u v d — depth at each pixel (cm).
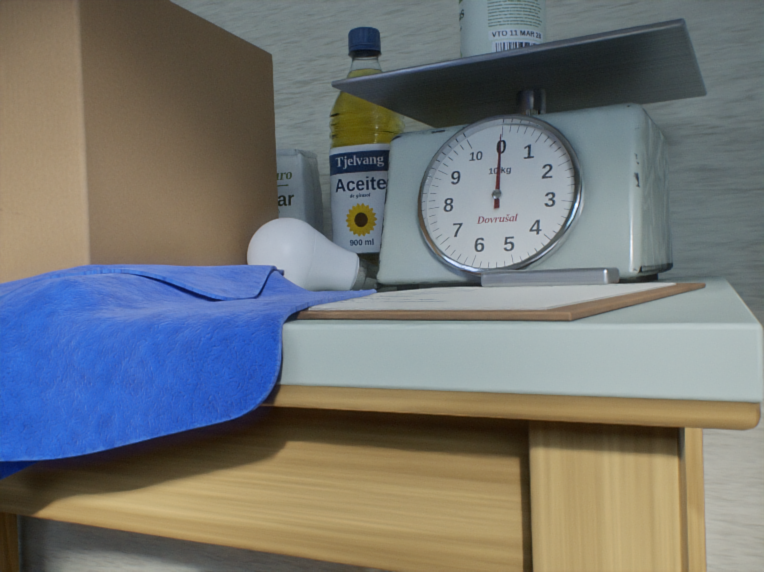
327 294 35.5
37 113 41.3
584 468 23.8
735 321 19.3
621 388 20.1
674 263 70.5
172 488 32.8
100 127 41.5
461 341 22.0
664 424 19.9
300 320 26.3
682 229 70.1
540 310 22.2
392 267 53.8
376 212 71.5
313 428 29.6
